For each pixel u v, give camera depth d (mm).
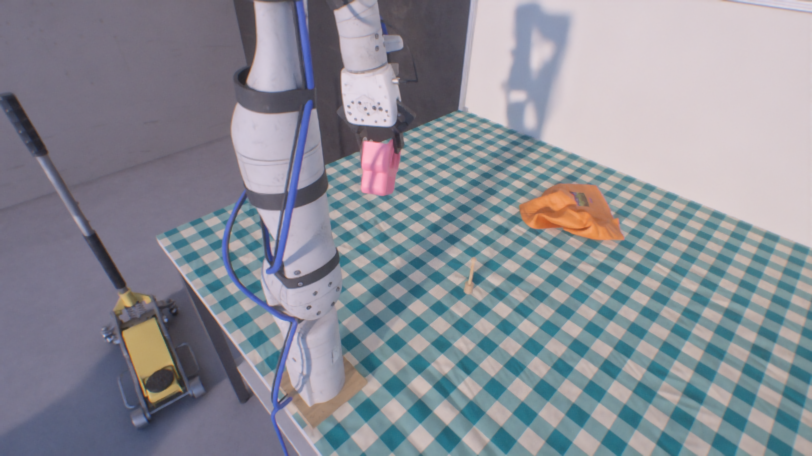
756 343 879
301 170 432
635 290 990
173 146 3154
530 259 1066
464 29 1709
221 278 987
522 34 1466
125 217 2544
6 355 1780
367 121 752
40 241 2353
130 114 2846
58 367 1741
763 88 1060
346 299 946
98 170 2866
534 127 1593
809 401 778
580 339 875
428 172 1391
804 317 938
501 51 1555
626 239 1140
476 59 1651
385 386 780
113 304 2011
